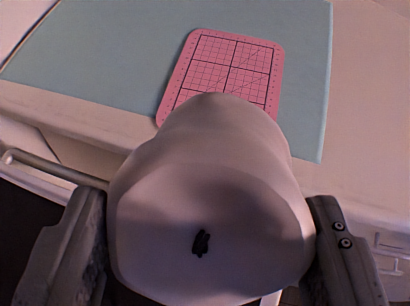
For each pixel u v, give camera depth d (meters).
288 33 0.453
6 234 0.308
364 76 0.418
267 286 0.108
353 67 0.425
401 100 0.400
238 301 0.117
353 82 0.411
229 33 0.444
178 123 0.132
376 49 0.451
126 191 0.100
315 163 0.349
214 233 0.110
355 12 0.498
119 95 0.390
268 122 0.150
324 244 0.095
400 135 0.371
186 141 0.100
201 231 0.110
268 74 0.407
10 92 0.395
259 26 0.459
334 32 0.462
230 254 0.110
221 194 0.100
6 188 0.335
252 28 0.456
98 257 0.109
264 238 0.101
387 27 0.487
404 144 0.364
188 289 0.115
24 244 0.304
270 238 0.100
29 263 0.082
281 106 0.385
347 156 0.354
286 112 0.381
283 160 0.129
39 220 0.319
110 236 0.114
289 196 0.093
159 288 0.115
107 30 0.451
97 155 0.581
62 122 0.371
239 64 0.414
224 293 0.117
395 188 0.334
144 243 0.113
